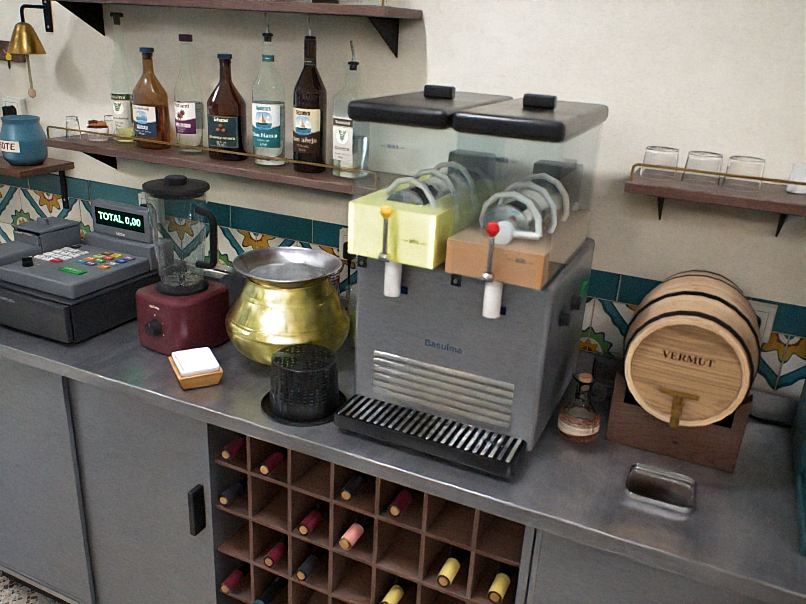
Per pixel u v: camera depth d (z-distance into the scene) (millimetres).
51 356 1715
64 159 2314
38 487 1930
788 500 1325
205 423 1575
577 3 1530
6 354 1763
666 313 1290
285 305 1610
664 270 1624
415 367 1447
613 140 1584
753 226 1518
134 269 1922
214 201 2108
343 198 1920
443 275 1357
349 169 1663
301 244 2024
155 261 1989
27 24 2081
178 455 1674
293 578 1631
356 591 1602
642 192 1399
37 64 2237
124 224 1998
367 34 1750
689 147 1524
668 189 1377
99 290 1829
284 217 2020
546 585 1325
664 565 1180
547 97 1300
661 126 1534
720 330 1240
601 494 1312
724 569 1142
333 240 1974
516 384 1362
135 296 1743
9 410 1877
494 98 1450
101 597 1995
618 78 1541
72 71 2186
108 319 1852
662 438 1436
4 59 2272
